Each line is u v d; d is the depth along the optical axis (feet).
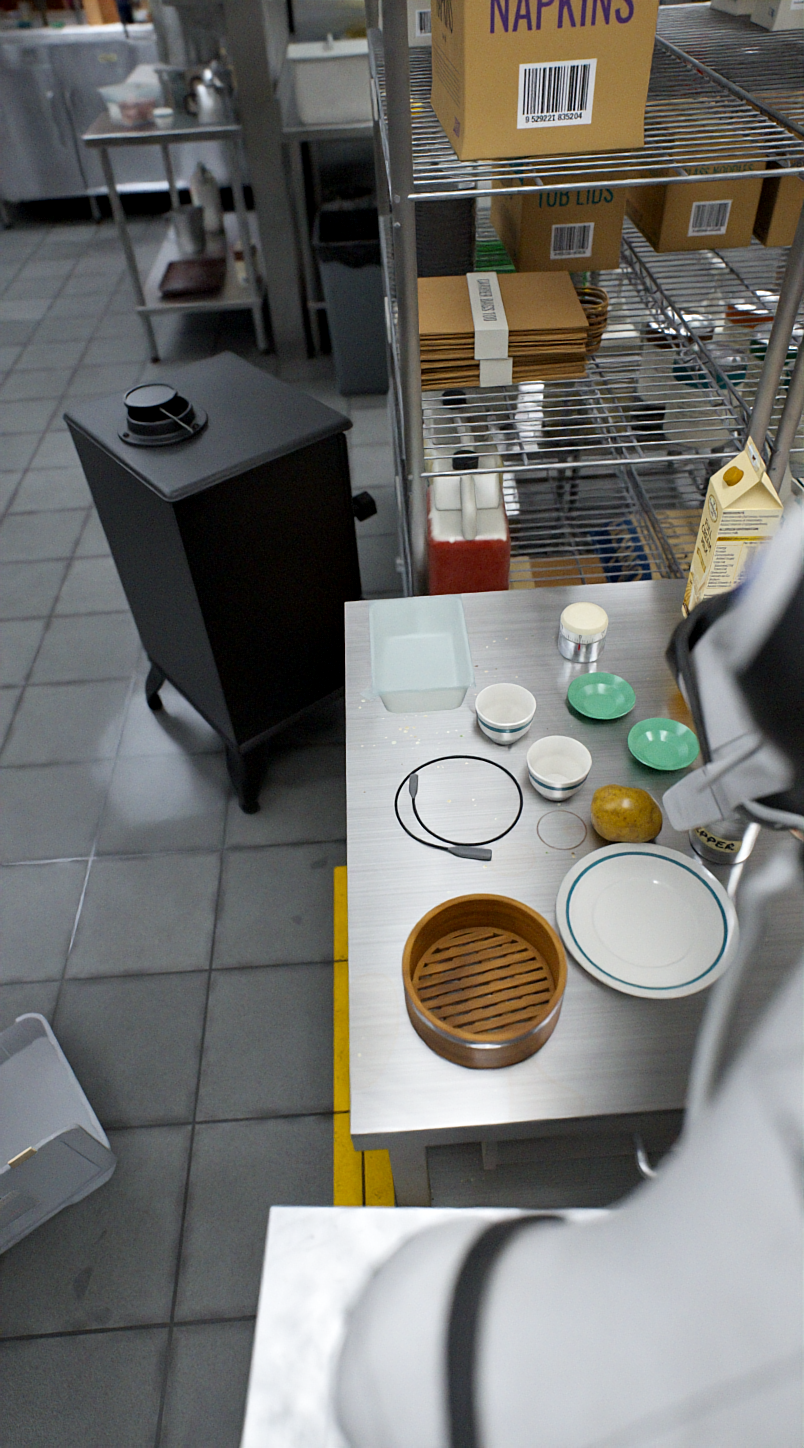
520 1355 0.915
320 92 10.371
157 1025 5.522
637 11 3.067
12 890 6.292
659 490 9.624
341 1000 5.588
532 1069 2.598
